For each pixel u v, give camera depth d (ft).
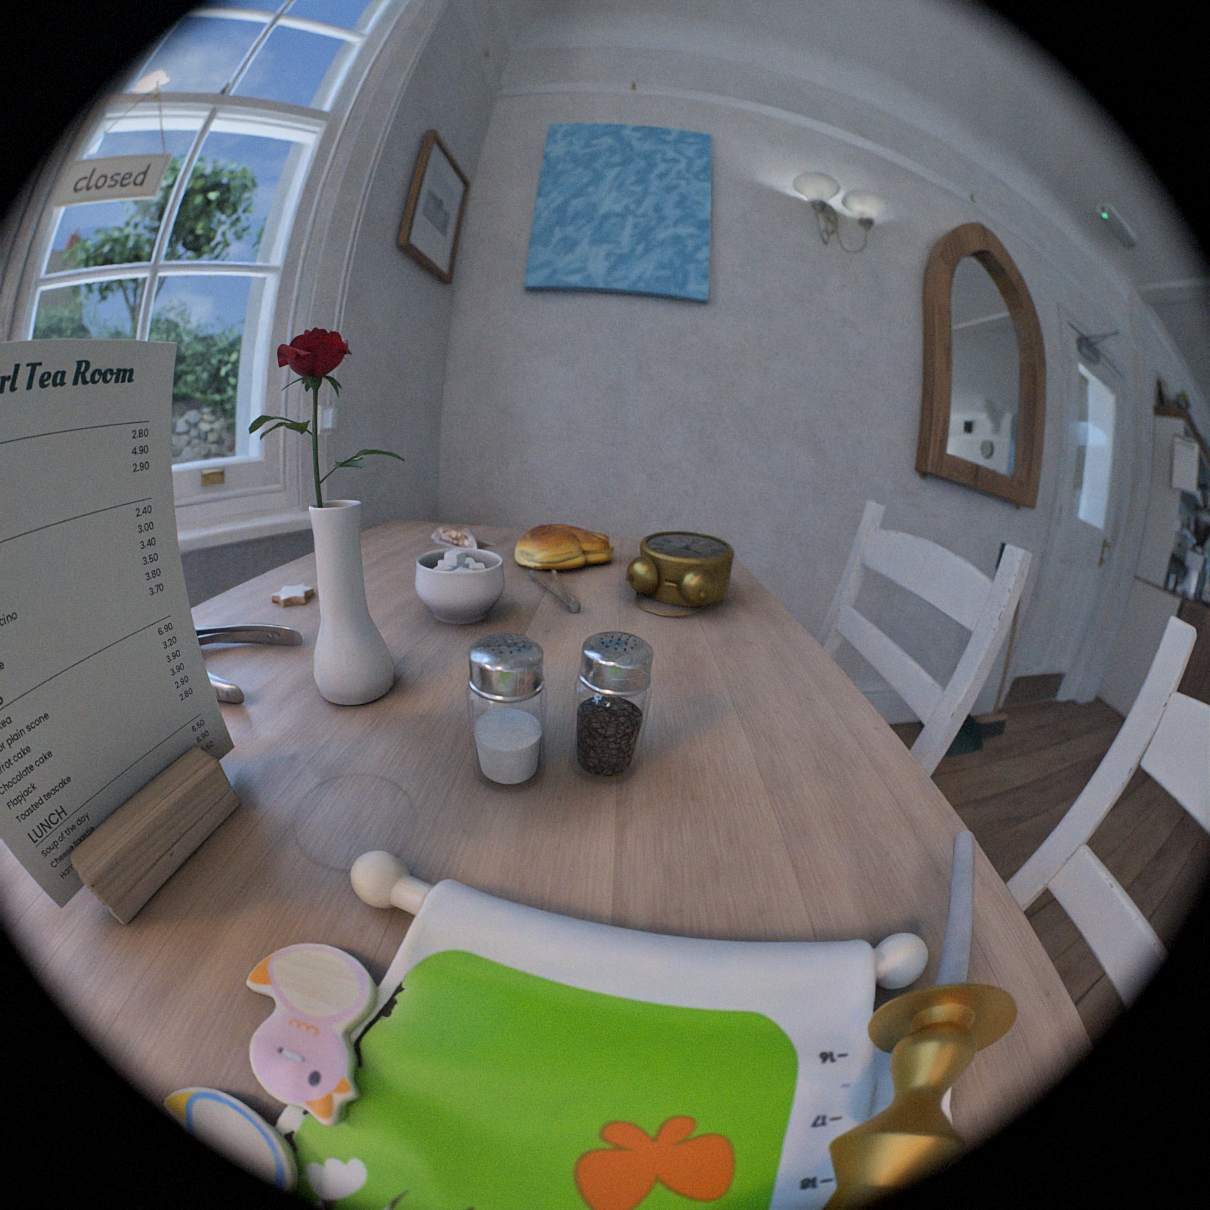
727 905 0.437
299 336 0.552
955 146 2.045
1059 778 2.697
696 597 1.453
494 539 2.341
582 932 0.354
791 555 4.100
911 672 1.403
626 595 1.641
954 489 3.702
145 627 0.351
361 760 0.641
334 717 0.737
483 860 0.495
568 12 1.740
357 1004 0.219
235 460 1.793
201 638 0.809
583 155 2.831
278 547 2.098
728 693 0.999
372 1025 0.215
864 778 0.670
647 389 3.729
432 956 0.311
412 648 1.072
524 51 2.297
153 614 0.367
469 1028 0.232
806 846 0.527
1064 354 2.745
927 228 2.733
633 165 2.849
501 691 0.577
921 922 0.330
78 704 0.217
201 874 0.298
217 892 0.288
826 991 0.251
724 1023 0.247
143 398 0.295
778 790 0.664
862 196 2.383
